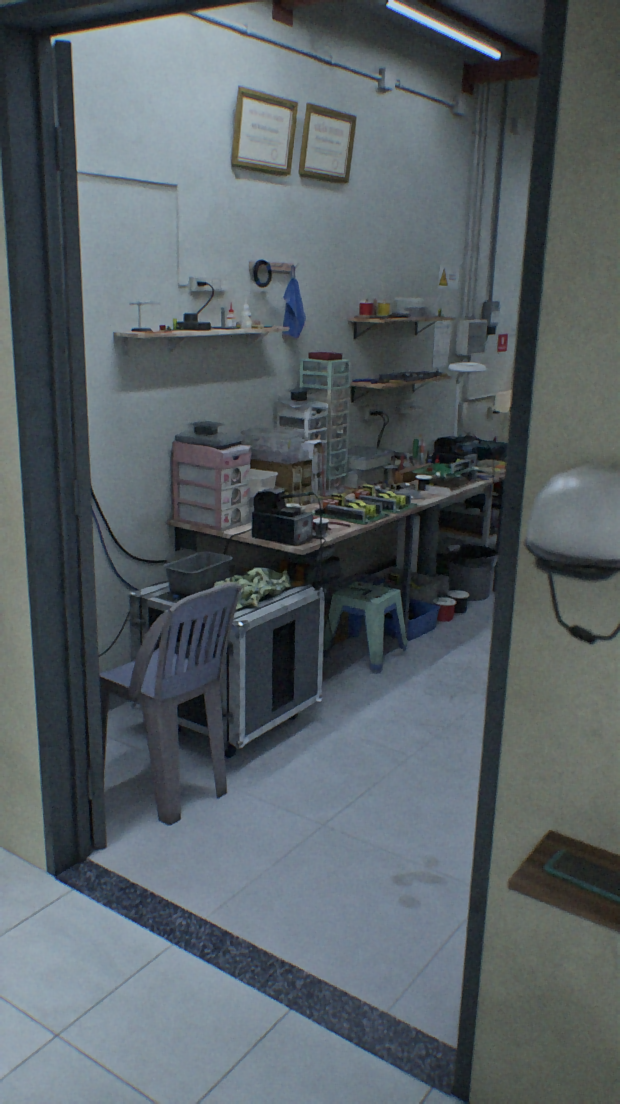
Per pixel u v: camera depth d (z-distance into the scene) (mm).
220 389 4137
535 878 1671
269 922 2663
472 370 4969
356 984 2437
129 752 3587
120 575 3837
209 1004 2357
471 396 6225
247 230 4092
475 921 1968
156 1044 2230
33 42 2260
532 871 1690
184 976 2449
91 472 3607
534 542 1424
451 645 4727
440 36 4964
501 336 6433
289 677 3672
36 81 2284
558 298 1588
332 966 2499
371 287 4987
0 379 2476
